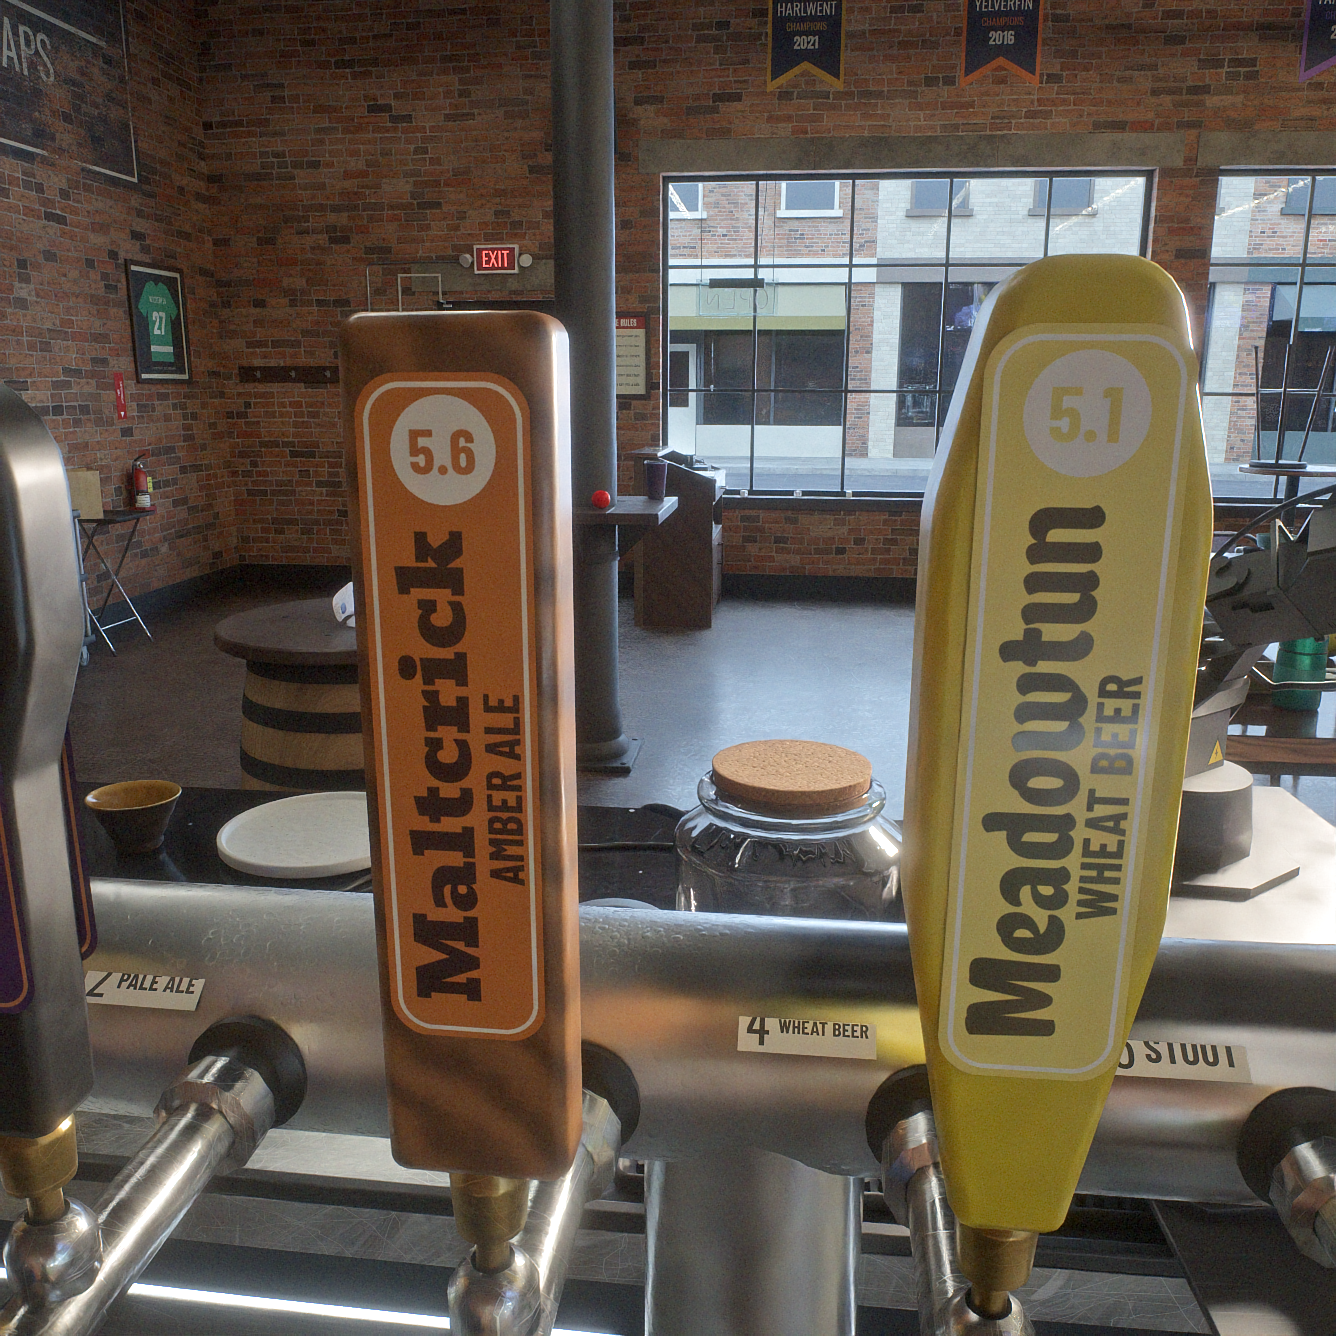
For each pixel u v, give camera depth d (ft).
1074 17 24.344
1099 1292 2.036
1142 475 0.720
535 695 0.818
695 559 23.905
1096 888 0.790
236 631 9.296
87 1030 1.018
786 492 27.972
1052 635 0.751
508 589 0.801
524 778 0.835
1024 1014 0.819
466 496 0.789
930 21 24.699
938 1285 1.052
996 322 0.716
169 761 15.506
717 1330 1.460
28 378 21.256
